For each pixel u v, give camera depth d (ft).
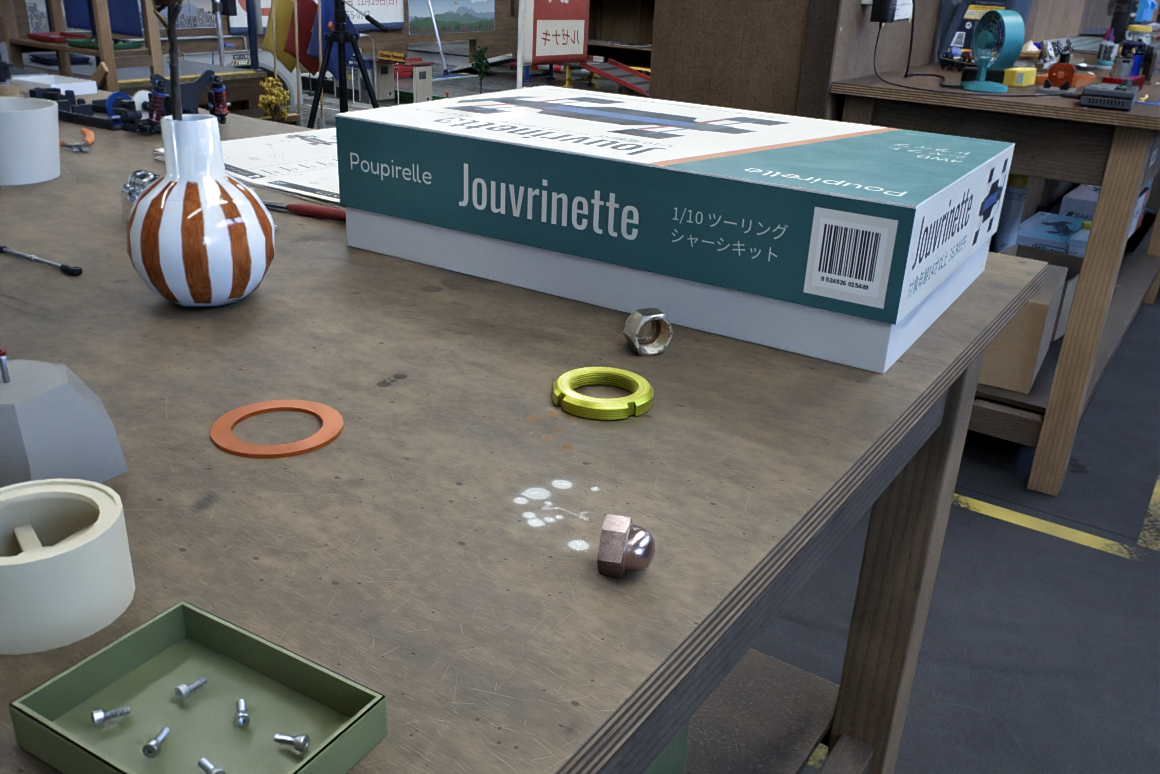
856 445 1.721
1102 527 6.364
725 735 3.336
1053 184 15.095
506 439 1.682
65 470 1.433
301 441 1.625
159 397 1.773
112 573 1.176
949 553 5.996
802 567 2.062
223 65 15.644
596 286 2.332
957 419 2.875
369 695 1.020
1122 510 6.581
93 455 1.470
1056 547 6.114
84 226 2.780
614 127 2.583
